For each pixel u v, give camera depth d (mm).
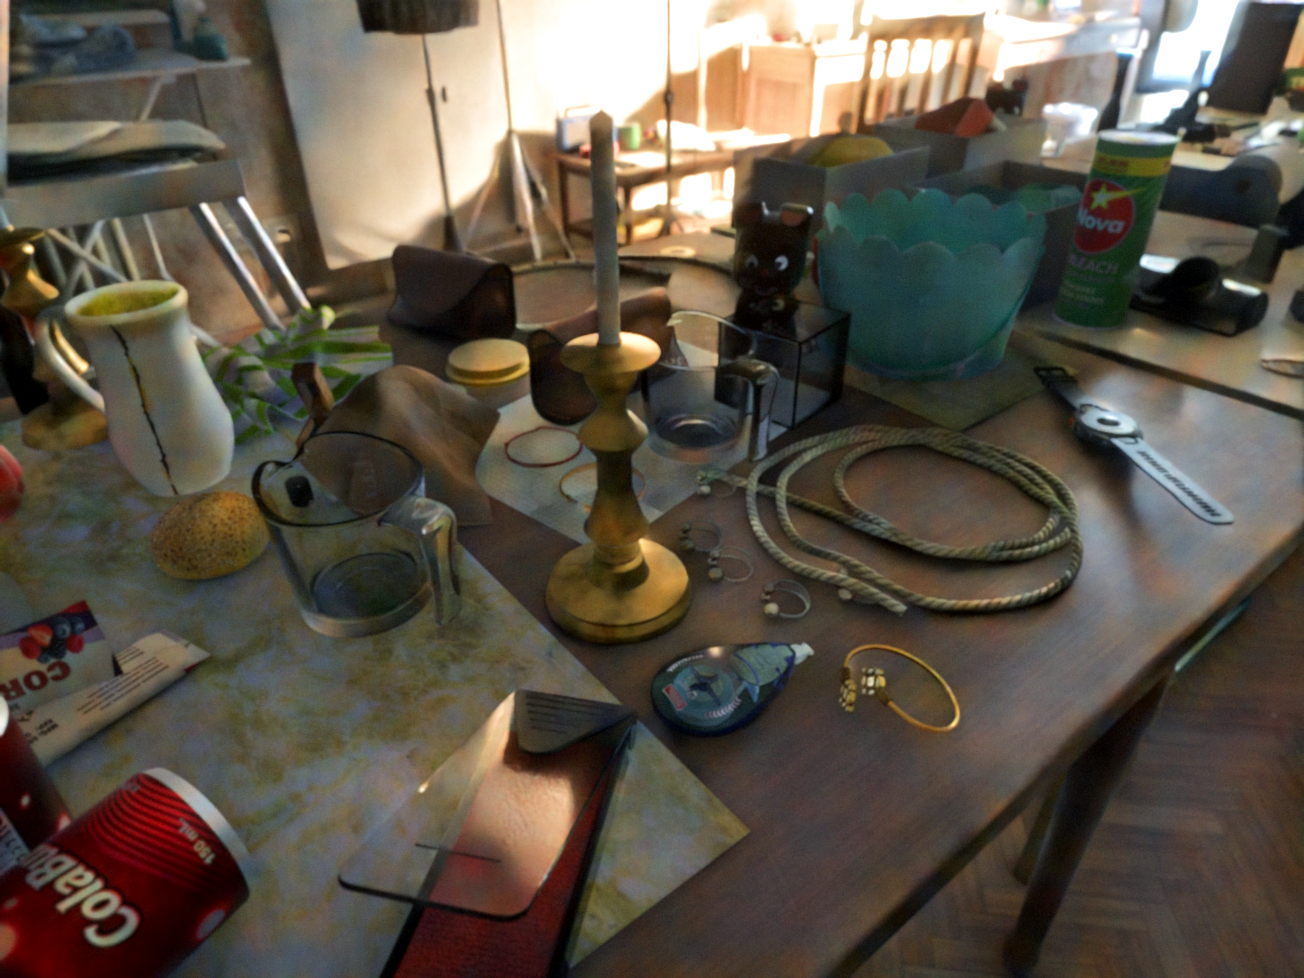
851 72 3567
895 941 1082
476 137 3128
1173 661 480
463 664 462
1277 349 799
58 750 405
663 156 3191
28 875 287
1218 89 1924
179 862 302
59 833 305
